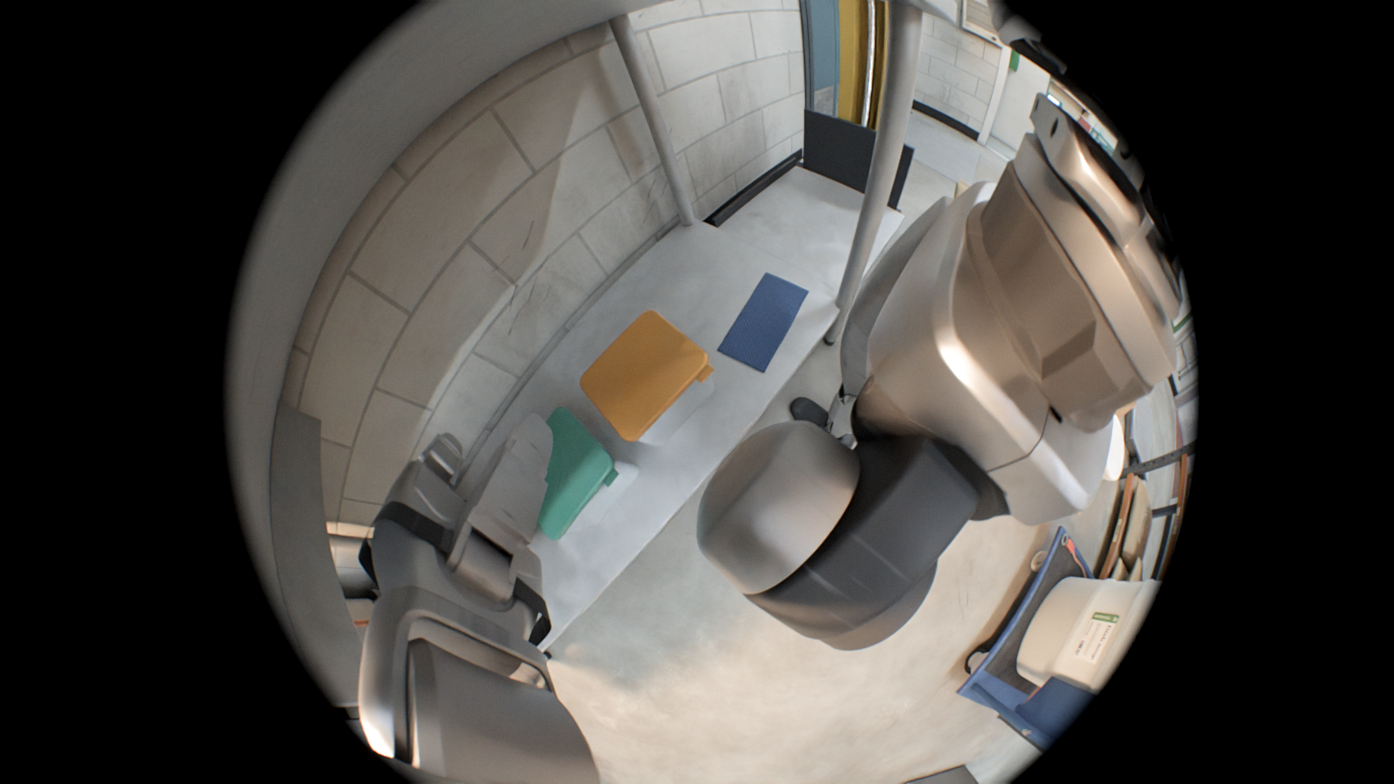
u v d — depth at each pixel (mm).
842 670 565
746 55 520
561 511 481
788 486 113
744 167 921
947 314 61
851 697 520
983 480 76
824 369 843
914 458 87
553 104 363
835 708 515
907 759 318
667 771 476
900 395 84
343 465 342
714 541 120
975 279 61
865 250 474
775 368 660
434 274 414
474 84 166
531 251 584
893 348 82
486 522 85
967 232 65
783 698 563
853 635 97
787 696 564
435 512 78
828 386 827
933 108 1169
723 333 708
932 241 81
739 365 677
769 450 130
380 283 310
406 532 57
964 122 1063
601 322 786
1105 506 394
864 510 92
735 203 869
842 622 92
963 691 334
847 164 792
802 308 693
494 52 70
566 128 429
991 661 343
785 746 482
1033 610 351
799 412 796
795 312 689
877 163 305
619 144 551
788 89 730
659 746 533
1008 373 53
